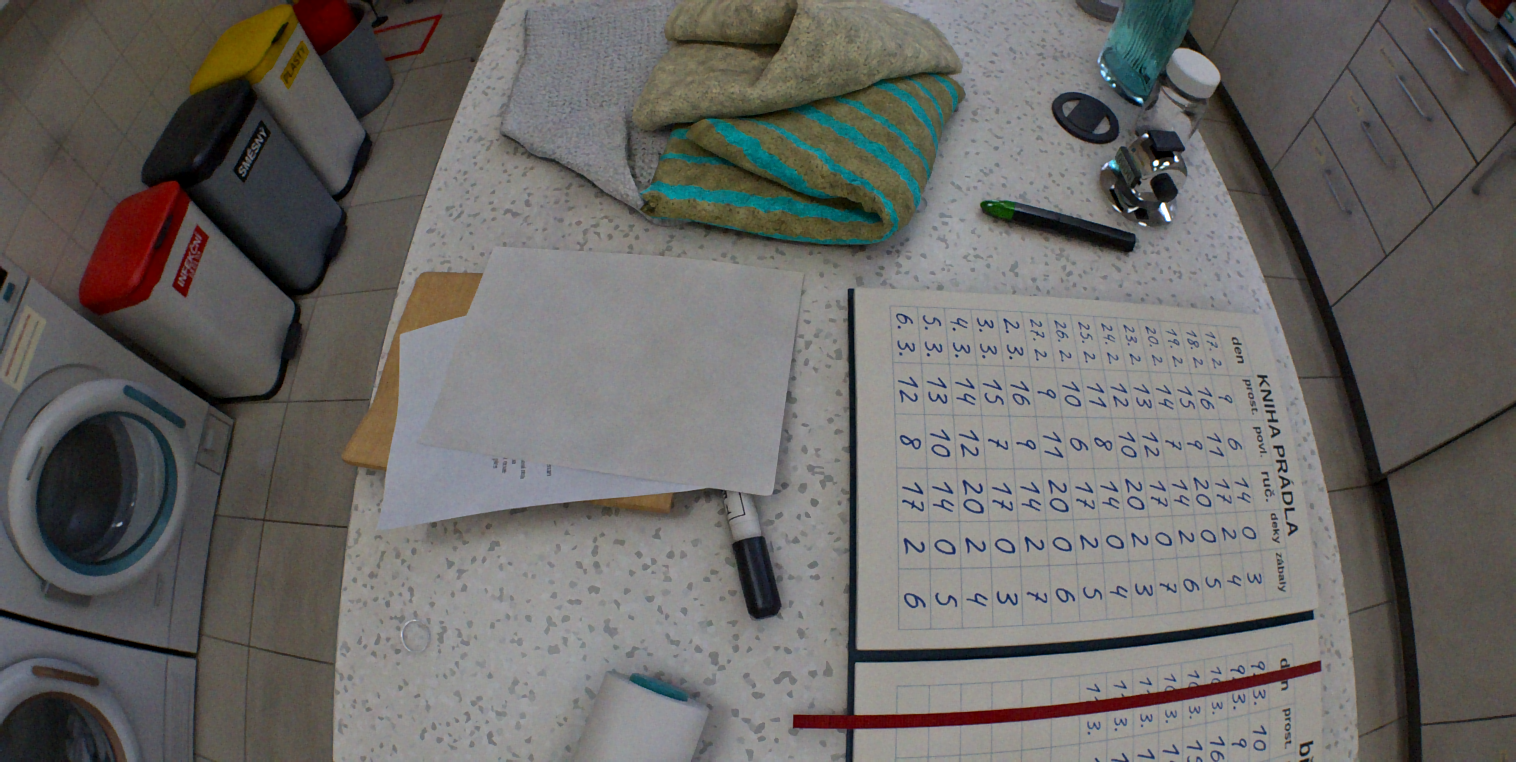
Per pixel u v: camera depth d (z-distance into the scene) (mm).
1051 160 453
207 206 1112
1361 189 1130
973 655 318
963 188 441
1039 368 372
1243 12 1436
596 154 441
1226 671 299
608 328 393
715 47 450
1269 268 1466
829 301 405
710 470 345
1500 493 760
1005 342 379
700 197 410
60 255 845
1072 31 524
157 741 883
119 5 855
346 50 1526
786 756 302
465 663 320
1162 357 374
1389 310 1085
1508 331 730
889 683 309
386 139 1700
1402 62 896
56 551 688
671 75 447
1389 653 1043
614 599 336
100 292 861
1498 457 772
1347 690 291
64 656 690
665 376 375
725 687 317
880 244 421
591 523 352
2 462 612
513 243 429
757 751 304
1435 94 824
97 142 904
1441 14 735
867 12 463
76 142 838
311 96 1378
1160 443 352
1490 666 714
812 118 415
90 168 898
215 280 1118
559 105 480
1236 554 323
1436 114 837
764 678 319
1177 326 383
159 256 933
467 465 345
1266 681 293
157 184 1011
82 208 894
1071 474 346
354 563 341
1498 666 692
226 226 1187
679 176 417
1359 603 1101
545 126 452
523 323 396
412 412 372
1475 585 801
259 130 1162
